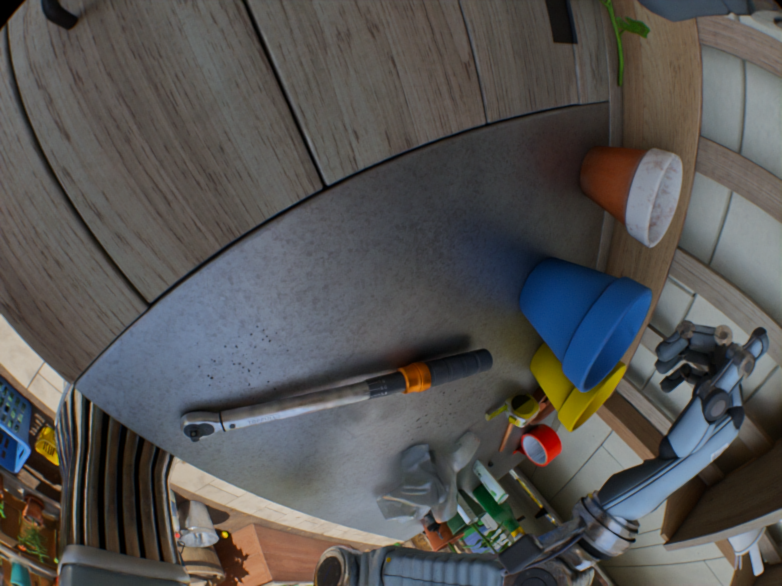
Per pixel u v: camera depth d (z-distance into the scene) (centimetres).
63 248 9.5
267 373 22.4
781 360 16.8
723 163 15.7
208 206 13.7
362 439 34.5
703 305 30.5
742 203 17.7
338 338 24.0
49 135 5.5
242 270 17.0
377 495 47.6
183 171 11.8
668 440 15.5
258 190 14.7
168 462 44.7
